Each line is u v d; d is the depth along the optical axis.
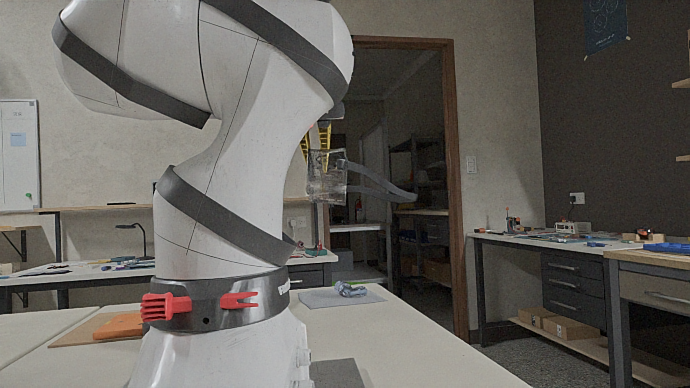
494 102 2.879
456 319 2.858
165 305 0.294
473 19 2.864
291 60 0.336
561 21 2.698
